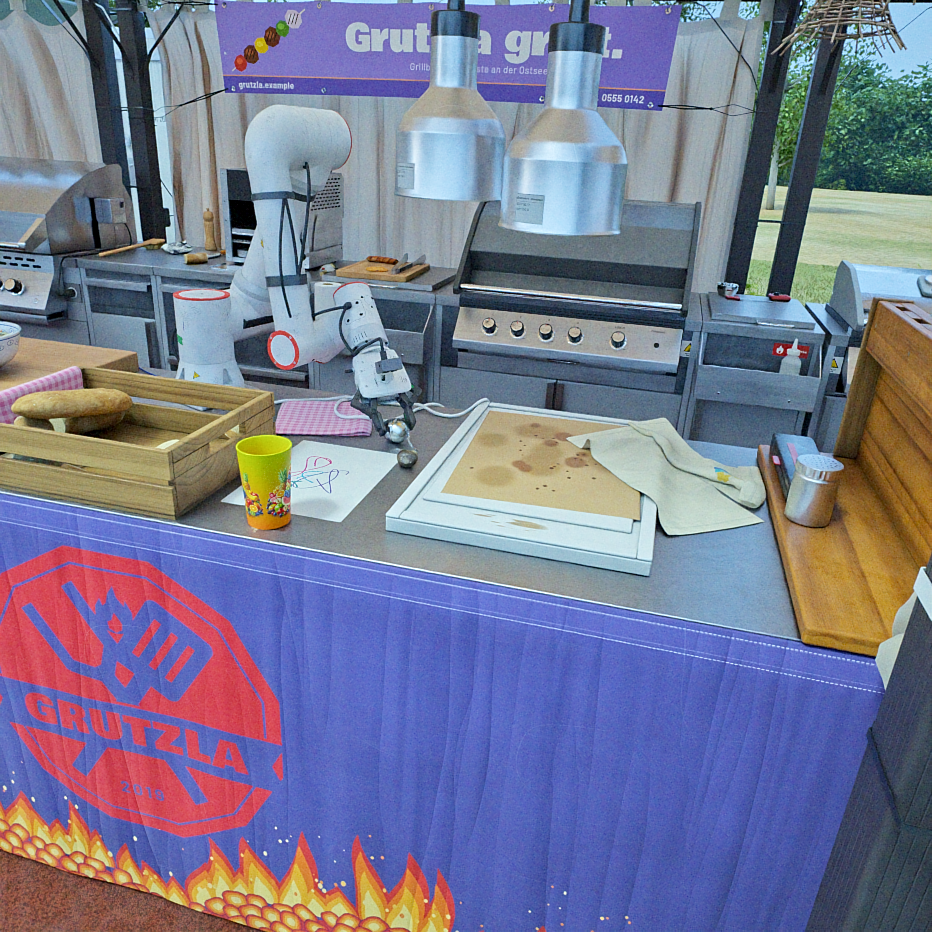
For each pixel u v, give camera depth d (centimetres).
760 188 317.6
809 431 279.1
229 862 138.7
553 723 108.3
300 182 152.1
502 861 120.6
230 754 128.2
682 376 284.0
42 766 143.2
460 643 107.3
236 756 128.0
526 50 321.4
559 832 115.2
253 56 351.8
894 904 68.6
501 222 113.2
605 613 99.5
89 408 129.5
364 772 121.1
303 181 152.1
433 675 110.5
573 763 109.8
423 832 123.0
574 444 144.9
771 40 297.5
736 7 299.4
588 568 108.1
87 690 131.5
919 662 63.4
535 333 285.6
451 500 119.6
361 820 125.1
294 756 124.3
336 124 150.9
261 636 116.6
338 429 152.7
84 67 379.6
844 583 102.7
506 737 111.7
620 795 109.6
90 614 124.5
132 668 127.0
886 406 132.9
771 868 107.0
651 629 98.6
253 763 127.6
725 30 306.2
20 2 375.6
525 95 328.2
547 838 116.2
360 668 113.7
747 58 305.5
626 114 327.3
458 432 148.3
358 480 131.9
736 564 111.3
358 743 119.3
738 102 311.7
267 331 176.5
